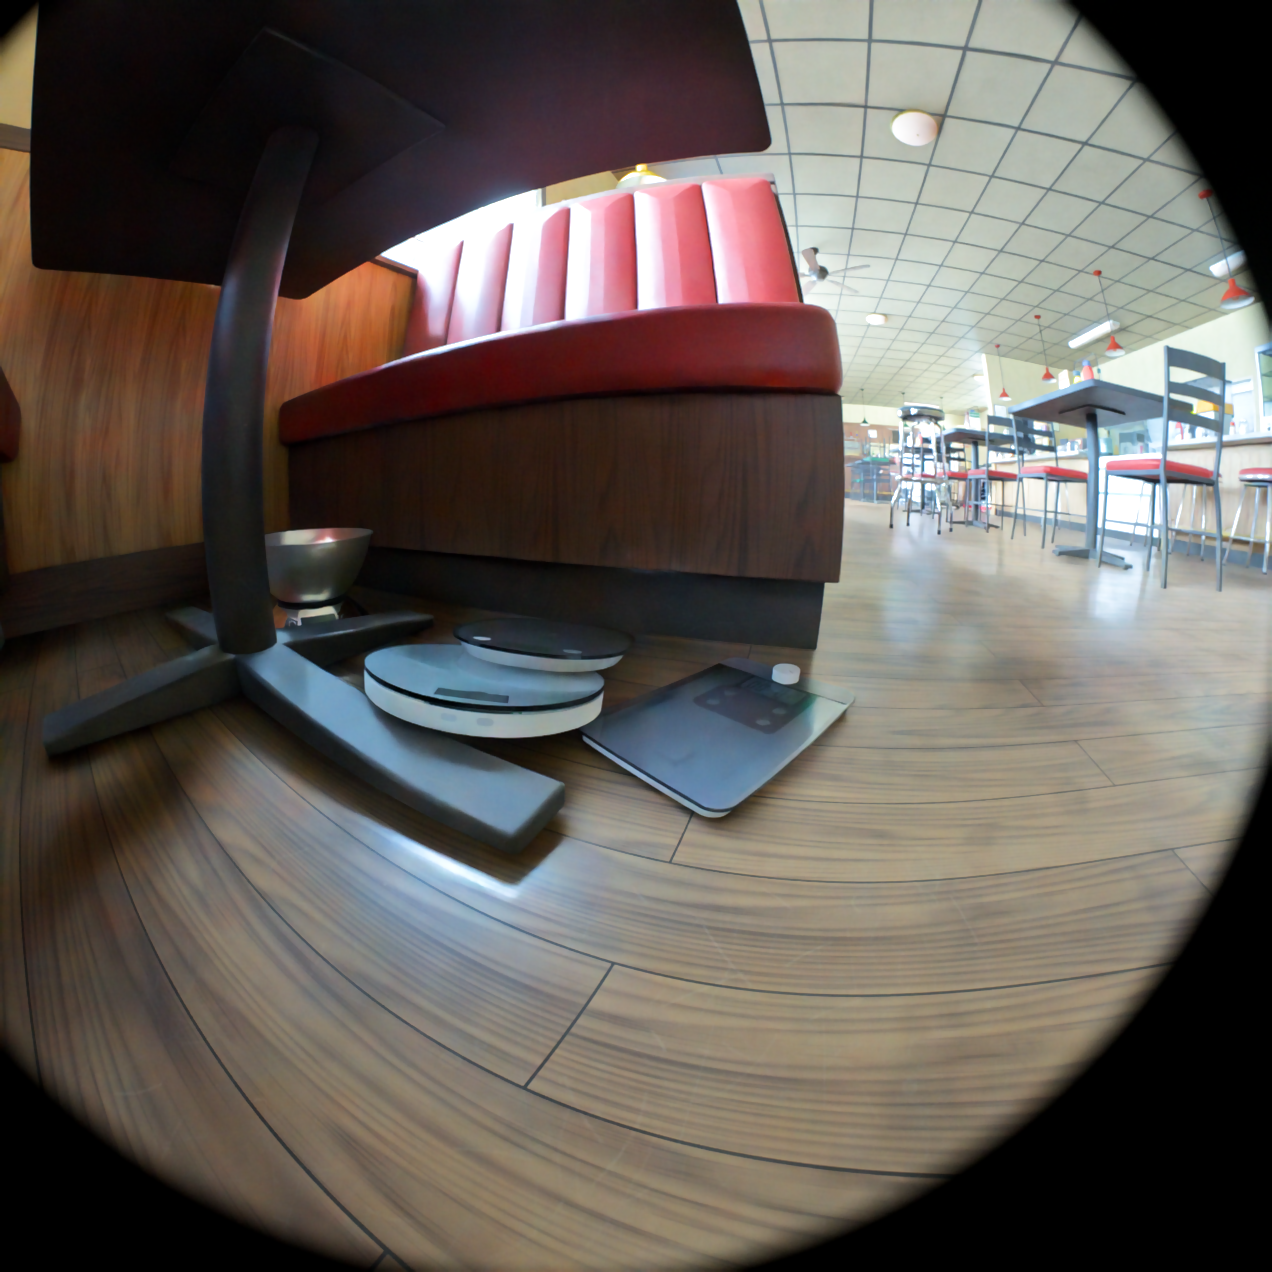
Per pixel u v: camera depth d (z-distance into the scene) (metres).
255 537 0.399
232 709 0.362
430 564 0.835
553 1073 0.078
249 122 0.261
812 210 2.766
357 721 0.314
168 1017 0.051
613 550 0.618
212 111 0.212
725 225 0.798
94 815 0.145
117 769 0.205
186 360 0.700
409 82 0.289
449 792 0.250
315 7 0.134
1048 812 0.121
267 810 0.231
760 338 0.446
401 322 1.290
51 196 0.169
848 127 1.514
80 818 0.134
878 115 1.265
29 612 0.391
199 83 0.164
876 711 0.348
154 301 0.578
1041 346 3.240
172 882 0.131
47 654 0.343
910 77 0.819
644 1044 0.091
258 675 0.352
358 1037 0.083
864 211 2.477
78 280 0.383
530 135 0.432
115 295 0.481
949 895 0.114
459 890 0.194
